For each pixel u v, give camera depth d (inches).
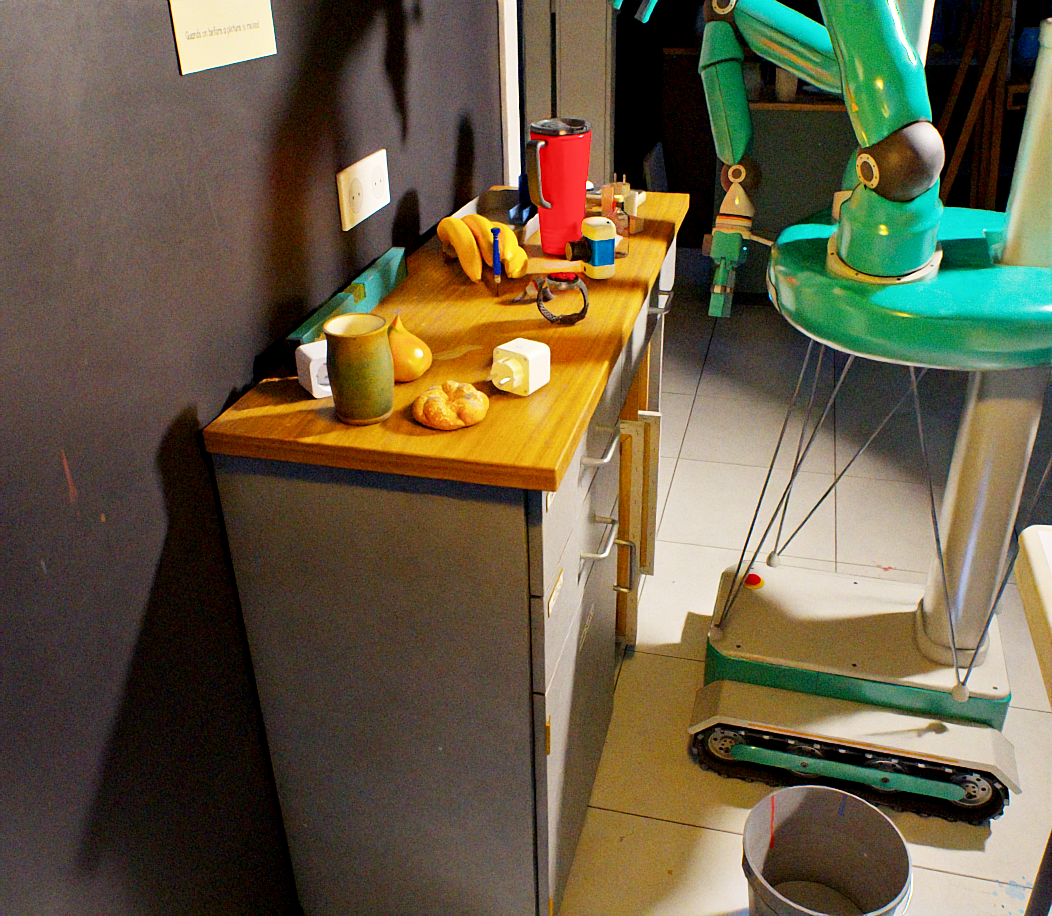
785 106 139.29
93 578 39.84
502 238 62.70
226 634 50.33
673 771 73.91
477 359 52.23
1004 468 63.20
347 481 45.38
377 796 54.92
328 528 46.94
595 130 131.31
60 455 37.28
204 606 48.06
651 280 64.49
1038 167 55.50
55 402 36.73
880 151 50.76
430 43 68.90
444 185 74.48
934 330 52.87
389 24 61.99
